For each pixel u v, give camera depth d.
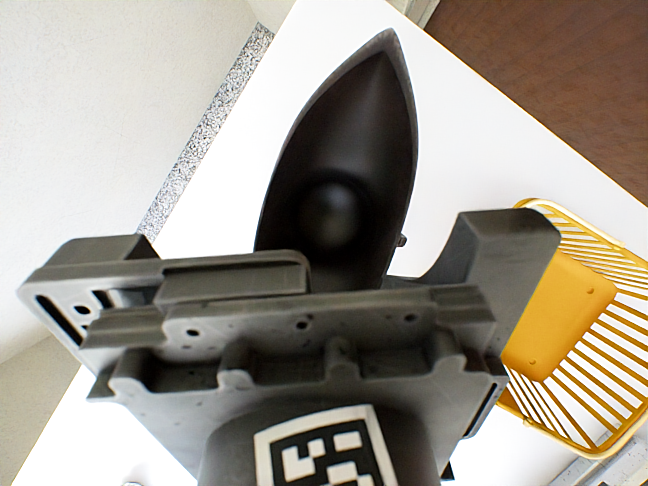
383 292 0.059
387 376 0.063
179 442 0.077
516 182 0.282
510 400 0.249
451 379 0.064
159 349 0.063
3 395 0.861
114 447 0.357
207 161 0.288
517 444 0.337
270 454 0.060
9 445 0.784
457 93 0.268
